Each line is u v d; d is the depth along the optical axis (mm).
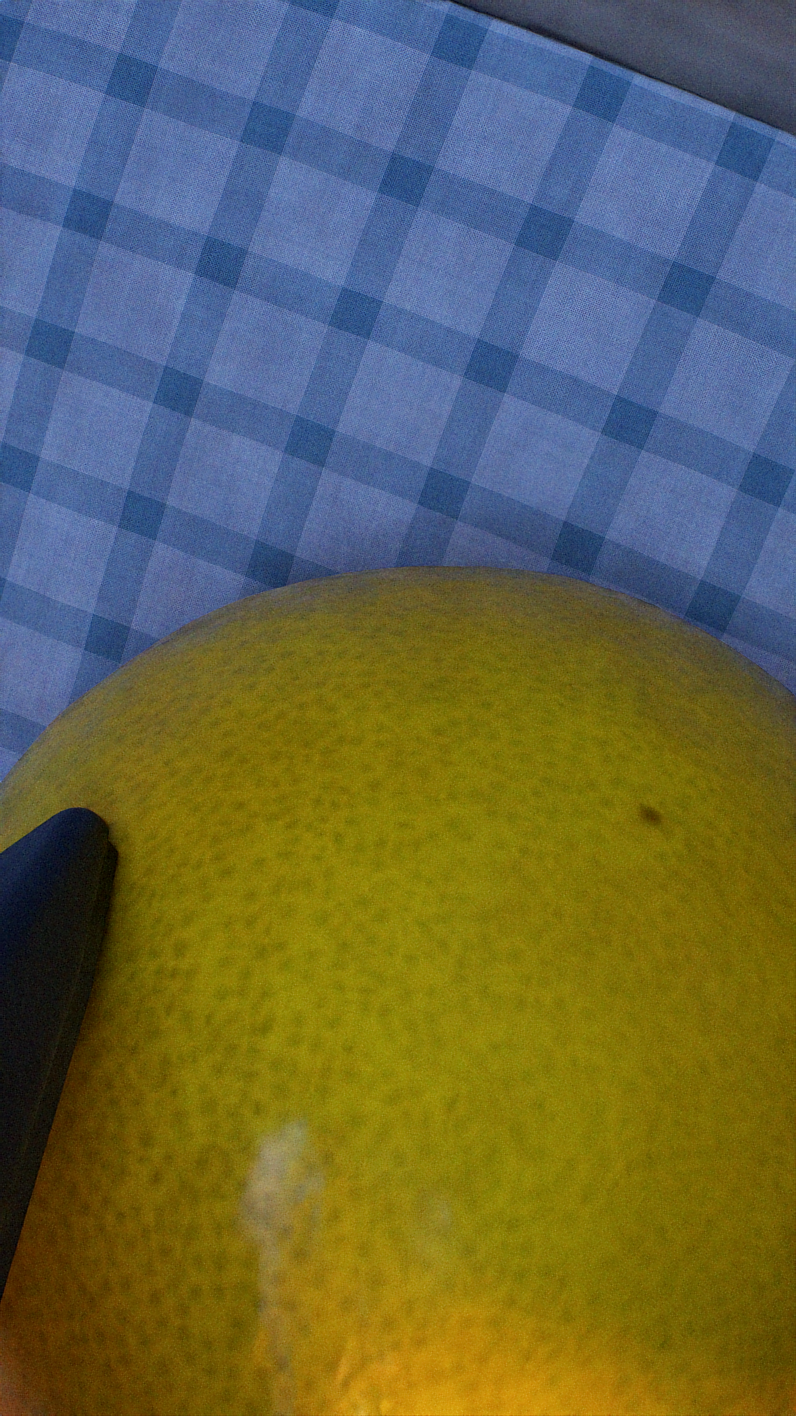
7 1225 109
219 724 142
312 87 172
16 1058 116
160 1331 126
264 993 130
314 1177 126
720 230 169
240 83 173
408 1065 127
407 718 139
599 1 170
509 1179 126
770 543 176
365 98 172
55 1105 118
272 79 173
